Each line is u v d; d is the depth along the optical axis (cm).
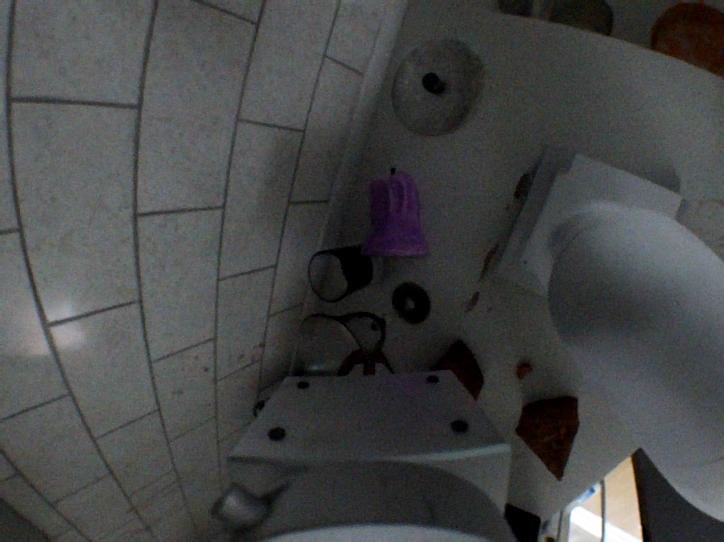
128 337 28.7
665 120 23.7
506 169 35.5
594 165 22.8
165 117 22.4
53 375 22.3
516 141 34.0
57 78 14.1
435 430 9.5
